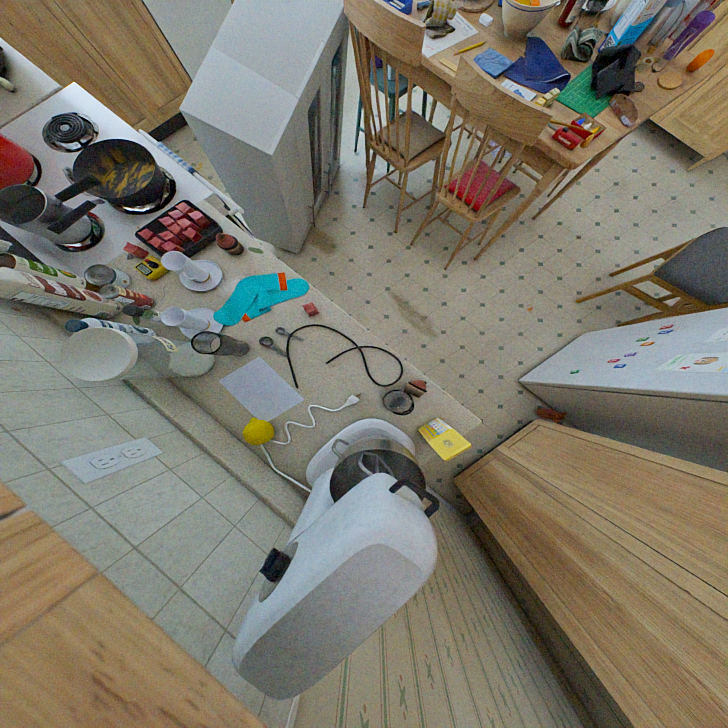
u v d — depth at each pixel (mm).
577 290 1484
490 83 591
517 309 1481
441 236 1516
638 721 406
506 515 920
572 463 943
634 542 614
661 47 772
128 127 611
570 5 736
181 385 564
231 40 722
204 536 334
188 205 572
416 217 1526
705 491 620
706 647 430
